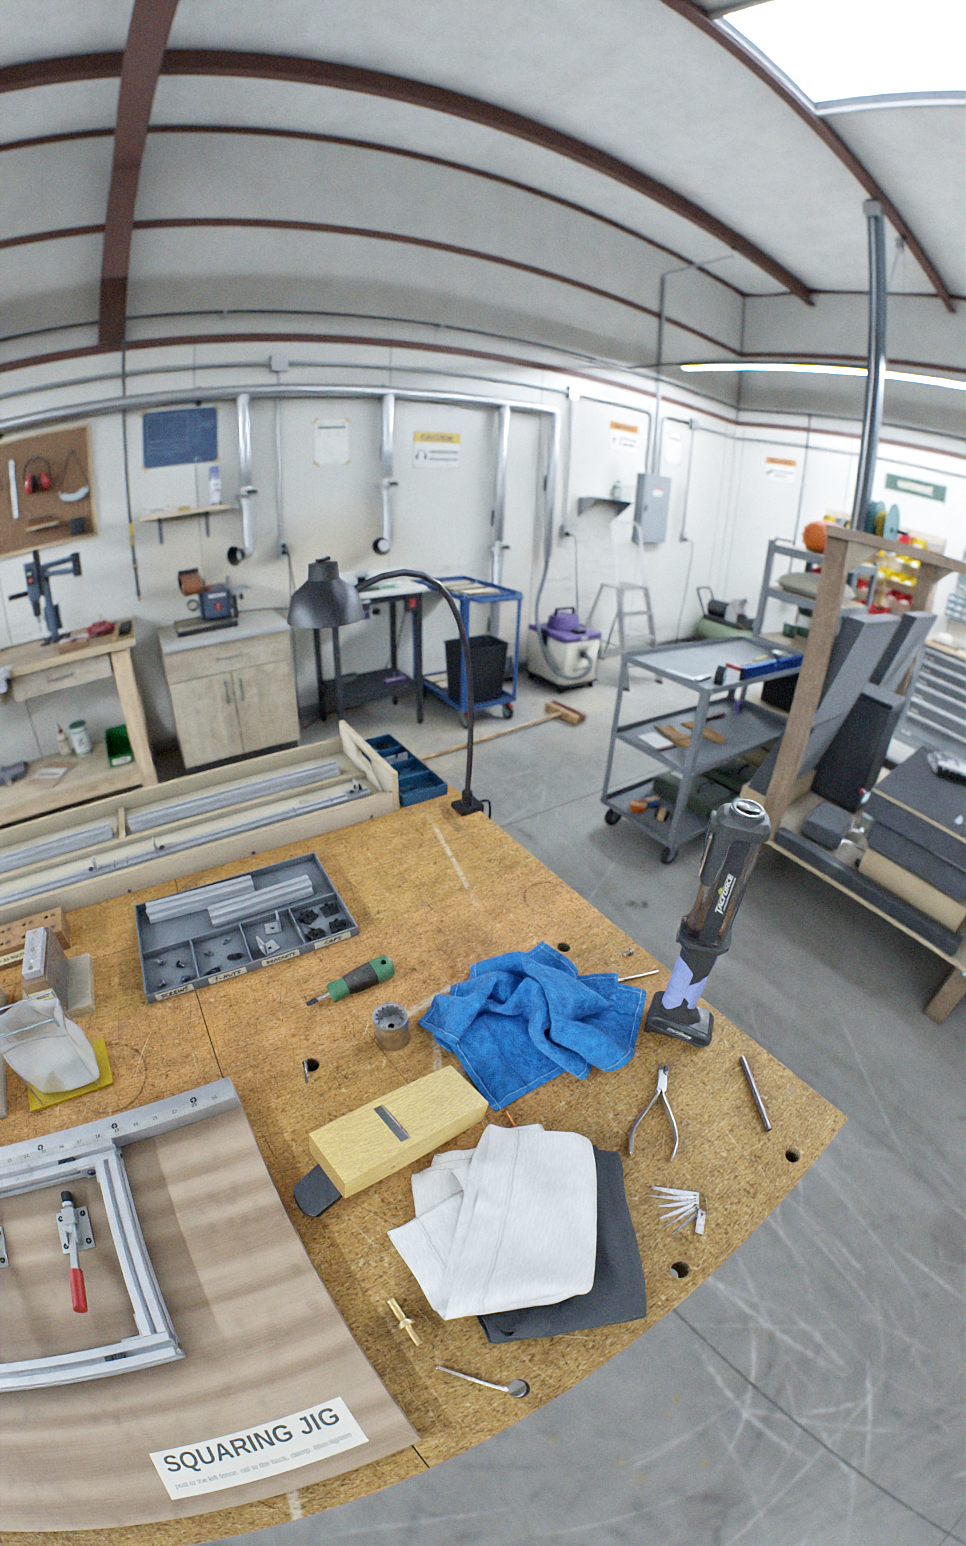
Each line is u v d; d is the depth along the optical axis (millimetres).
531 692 4236
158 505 2558
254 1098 567
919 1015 1623
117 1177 409
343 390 2727
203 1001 682
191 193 1659
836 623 1636
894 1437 443
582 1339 350
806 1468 455
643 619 5190
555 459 3736
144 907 815
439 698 4062
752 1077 600
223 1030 646
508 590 3472
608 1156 517
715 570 5506
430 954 797
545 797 2923
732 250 2817
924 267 2036
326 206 2095
